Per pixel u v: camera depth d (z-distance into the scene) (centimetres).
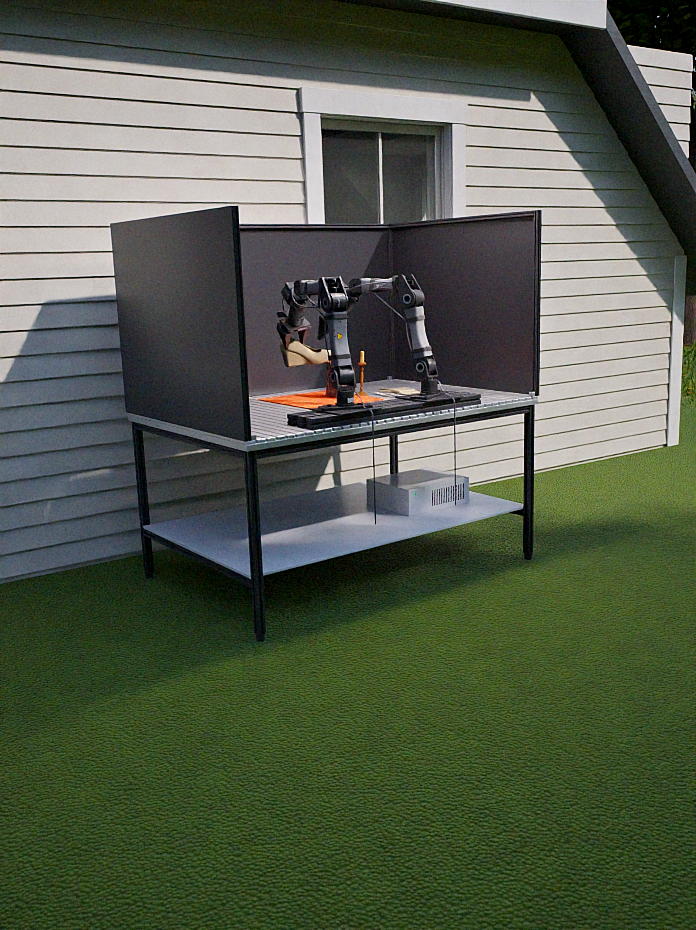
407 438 495.8
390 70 453.5
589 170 541.5
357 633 321.6
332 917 181.4
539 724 254.1
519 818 211.5
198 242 304.6
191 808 219.8
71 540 400.3
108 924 181.6
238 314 291.6
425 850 201.1
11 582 388.6
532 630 319.1
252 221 424.7
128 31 380.6
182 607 352.5
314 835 207.7
